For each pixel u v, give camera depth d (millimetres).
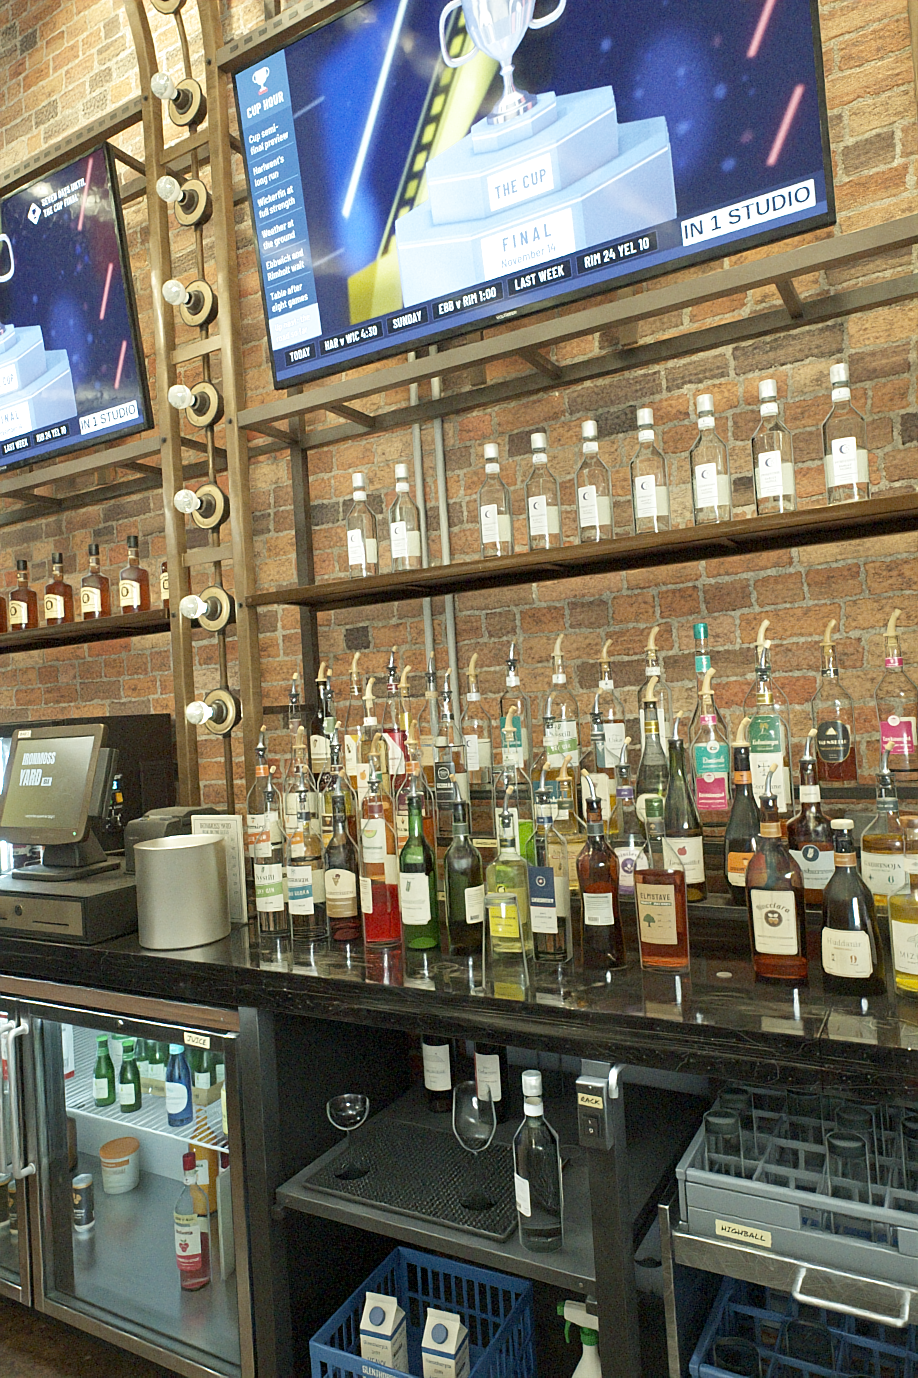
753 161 1701
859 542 1915
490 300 1997
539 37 1868
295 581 2690
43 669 3287
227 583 2828
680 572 2108
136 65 3014
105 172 2509
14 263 2739
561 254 1905
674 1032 1315
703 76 1724
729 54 1697
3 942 2117
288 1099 1947
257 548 2765
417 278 2078
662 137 1775
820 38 1620
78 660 3189
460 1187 1719
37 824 2262
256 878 1983
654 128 1780
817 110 1638
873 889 1489
